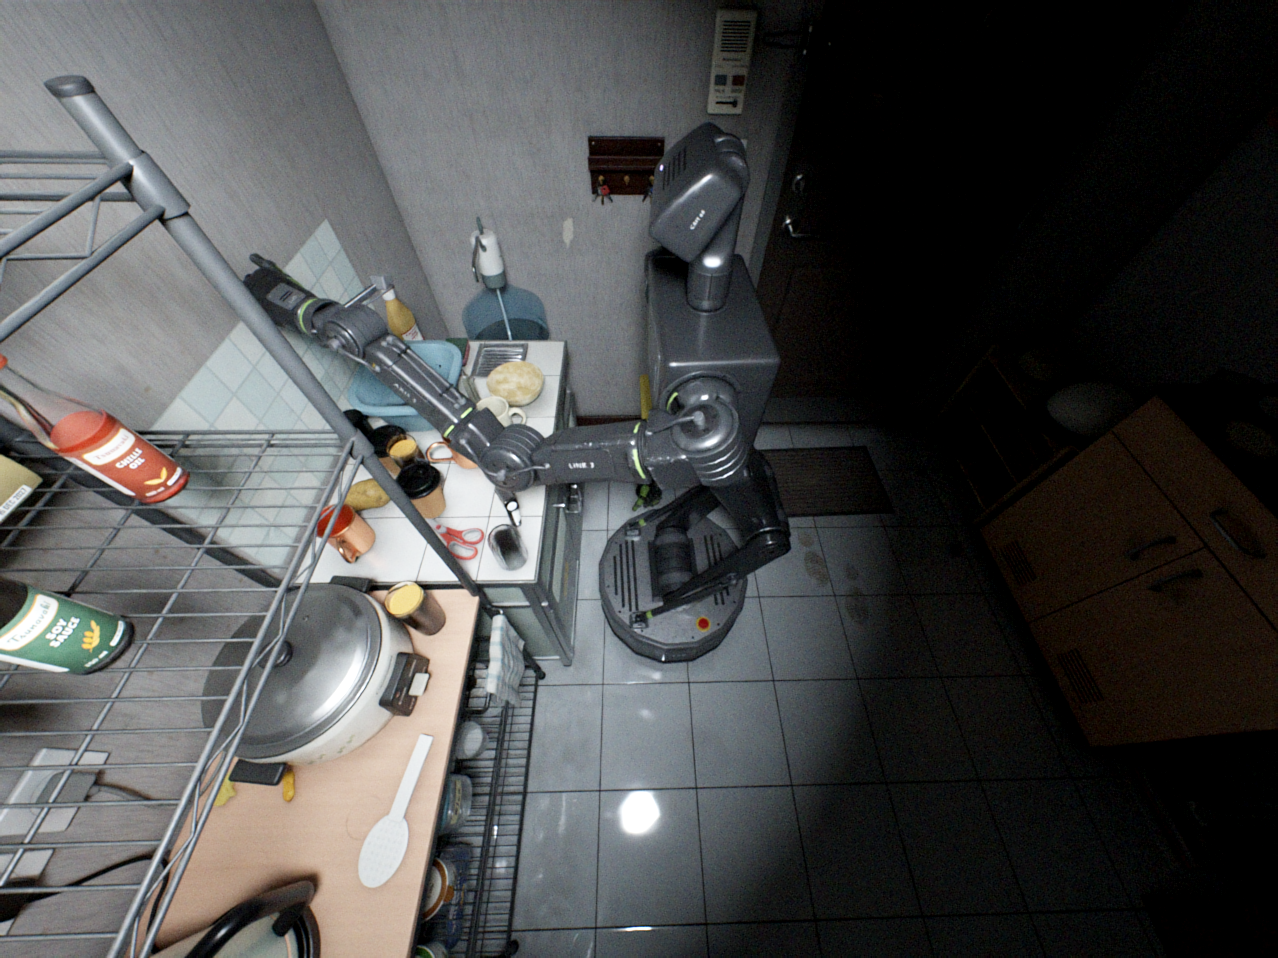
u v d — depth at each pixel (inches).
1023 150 52.14
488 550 38.72
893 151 51.95
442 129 49.12
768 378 25.62
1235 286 52.23
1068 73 46.48
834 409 87.00
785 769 56.65
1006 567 68.78
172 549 28.02
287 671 25.96
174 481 17.97
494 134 49.60
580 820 53.36
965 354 76.51
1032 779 56.46
